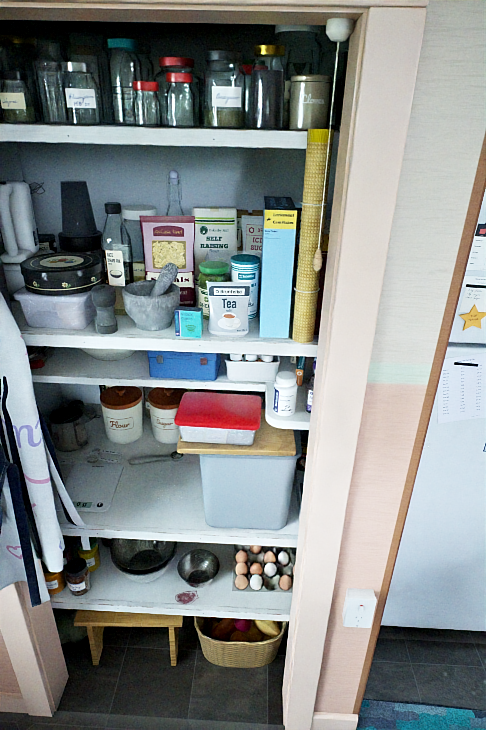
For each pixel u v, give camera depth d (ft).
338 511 3.641
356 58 2.403
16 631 4.506
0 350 3.335
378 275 2.796
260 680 5.548
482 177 2.588
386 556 3.921
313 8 2.282
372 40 2.280
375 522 3.757
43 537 4.002
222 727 5.114
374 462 3.492
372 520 3.749
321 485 3.533
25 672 4.806
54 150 5.069
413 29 2.253
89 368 4.673
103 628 5.871
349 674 4.675
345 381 3.126
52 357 4.866
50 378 4.538
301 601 4.128
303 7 2.282
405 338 3.036
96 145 5.027
